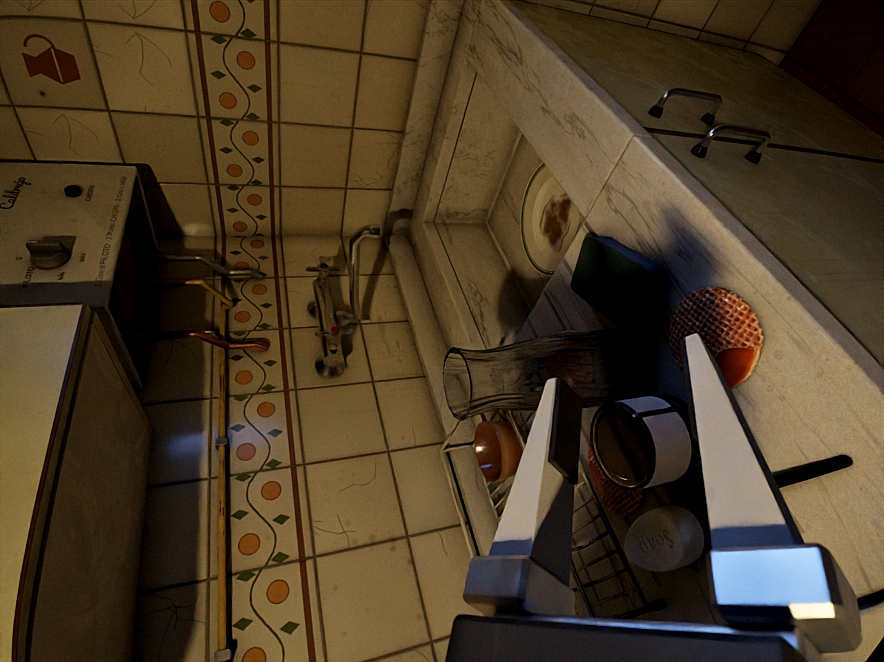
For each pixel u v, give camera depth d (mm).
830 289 403
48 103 771
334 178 1040
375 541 723
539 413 149
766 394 351
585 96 526
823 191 560
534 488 129
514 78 667
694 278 406
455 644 100
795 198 522
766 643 65
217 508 701
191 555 653
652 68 740
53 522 394
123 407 610
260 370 872
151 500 686
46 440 412
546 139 603
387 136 994
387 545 723
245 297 977
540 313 642
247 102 862
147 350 831
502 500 729
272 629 618
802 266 418
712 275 389
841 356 302
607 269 466
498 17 698
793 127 716
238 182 984
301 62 833
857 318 382
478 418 856
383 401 890
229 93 841
